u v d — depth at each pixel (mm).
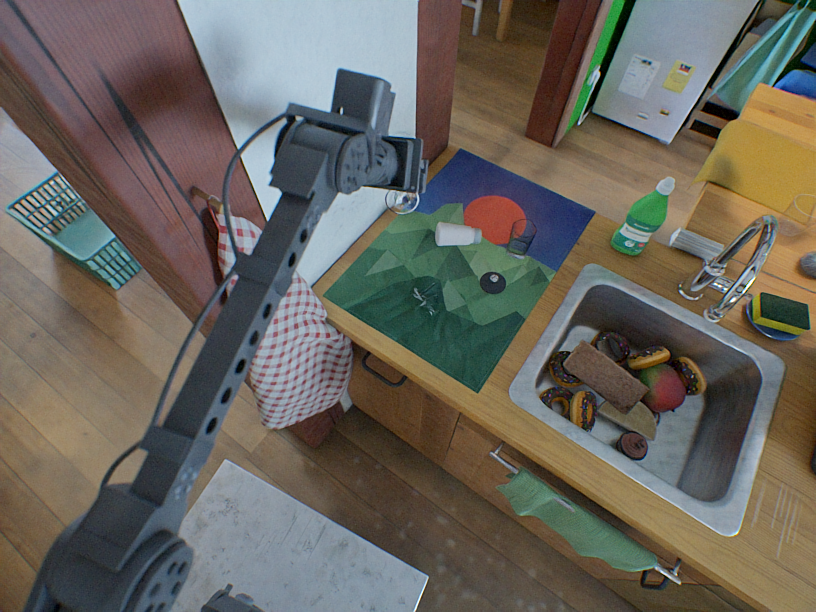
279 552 823
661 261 1100
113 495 343
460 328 1000
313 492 1663
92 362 1916
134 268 2158
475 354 968
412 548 1574
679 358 1076
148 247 671
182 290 782
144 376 1887
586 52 2125
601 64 2530
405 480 1687
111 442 1748
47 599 331
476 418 915
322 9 666
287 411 1138
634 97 2515
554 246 1119
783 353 978
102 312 2040
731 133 1337
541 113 2493
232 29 563
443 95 1126
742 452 871
